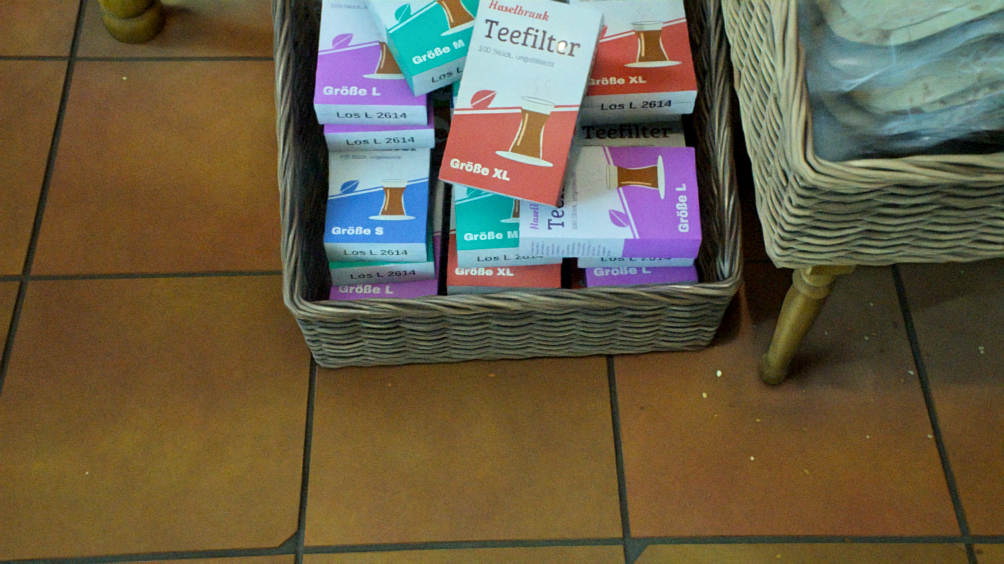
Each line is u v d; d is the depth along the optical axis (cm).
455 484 116.8
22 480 117.9
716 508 115.2
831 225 88.0
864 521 114.4
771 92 89.7
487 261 115.7
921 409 120.7
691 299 112.7
